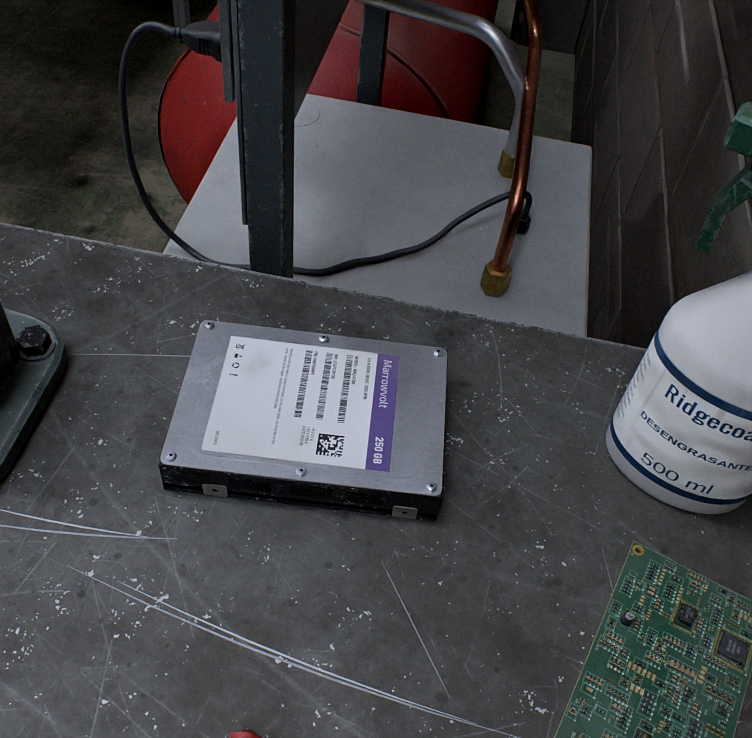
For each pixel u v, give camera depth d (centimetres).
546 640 40.3
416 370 47.2
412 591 41.4
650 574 42.6
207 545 42.0
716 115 93.1
